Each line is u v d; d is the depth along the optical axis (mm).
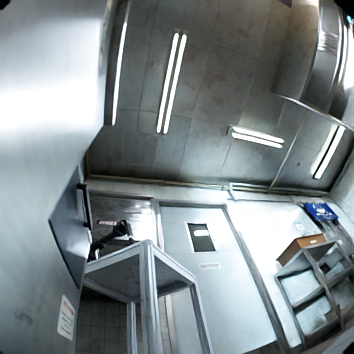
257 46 1678
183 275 804
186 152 2409
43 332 205
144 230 1758
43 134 132
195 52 1693
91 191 2024
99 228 1650
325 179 3179
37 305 215
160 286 935
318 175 3000
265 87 1989
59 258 346
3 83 66
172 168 2526
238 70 1846
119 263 674
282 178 2943
